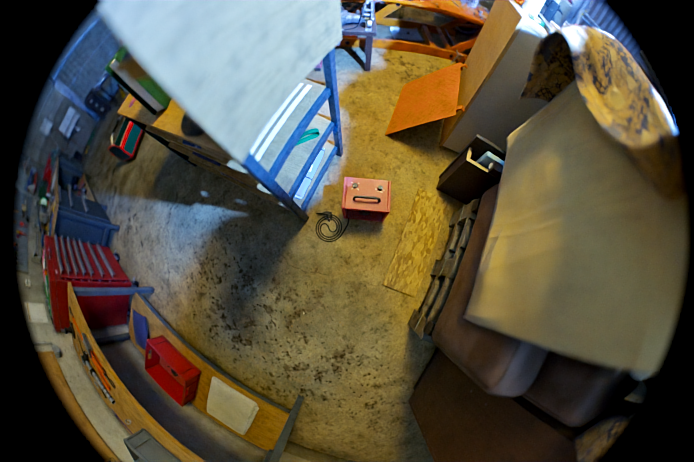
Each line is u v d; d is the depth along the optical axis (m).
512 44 0.430
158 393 0.680
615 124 0.140
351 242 1.227
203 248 1.220
